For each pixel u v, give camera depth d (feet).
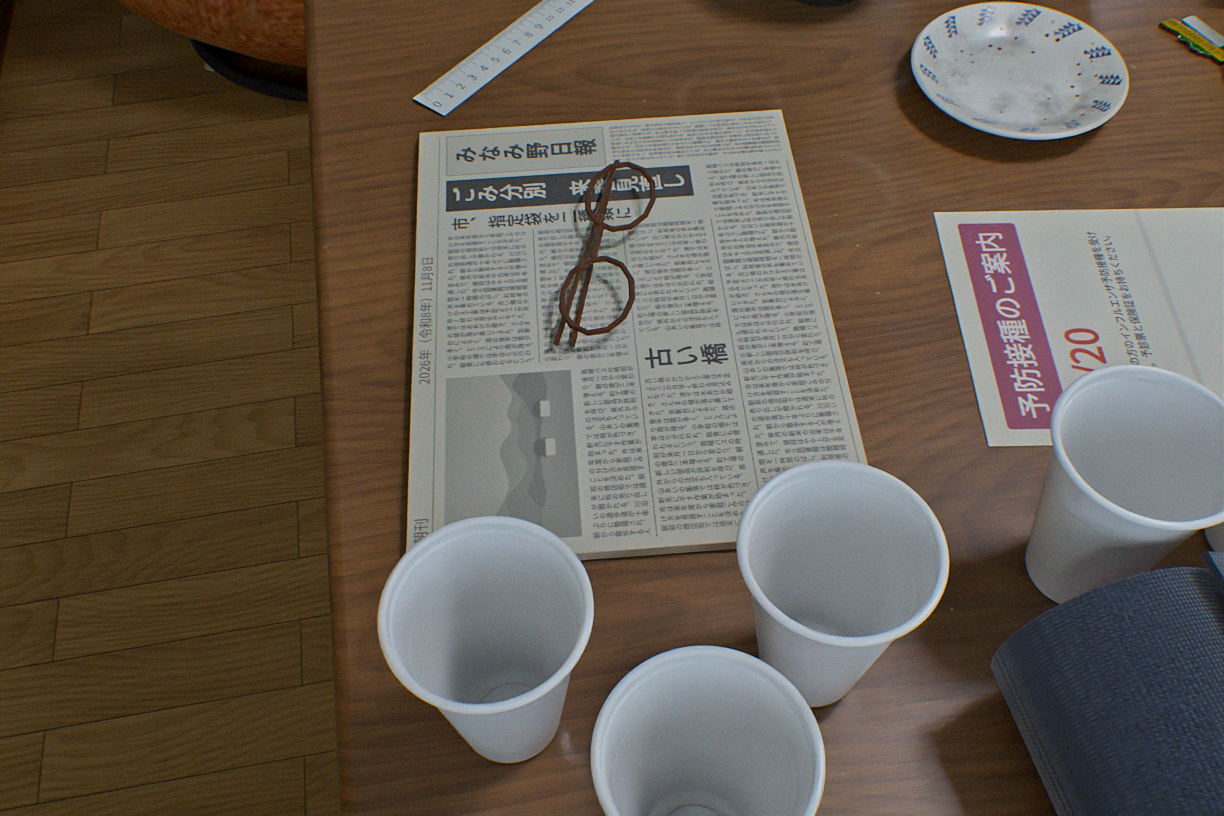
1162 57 2.229
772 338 1.813
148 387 4.702
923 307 1.874
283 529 4.303
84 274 5.072
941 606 1.566
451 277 1.901
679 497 1.647
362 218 2.016
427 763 1.454
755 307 1.851
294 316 4.908
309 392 4.672
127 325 4.897
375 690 1.512
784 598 1.507
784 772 1.231
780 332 1.820
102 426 4.593
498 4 2.367
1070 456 1.504
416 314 1.856
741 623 1.557
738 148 2.069
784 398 1.745
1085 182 2.034
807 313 1.842
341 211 2.027
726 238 1.941
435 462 1.690
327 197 2.048
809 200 2.021
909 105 2.162
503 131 2.107
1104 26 2.288
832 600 1.510
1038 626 1.309
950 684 1.502
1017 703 1.344
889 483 1.316
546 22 2.318
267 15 4.741
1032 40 2.218
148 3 4.889
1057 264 1.920
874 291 1.896
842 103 2.169
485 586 1.378
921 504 1.294
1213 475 1.391
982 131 2.117
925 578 1.290
